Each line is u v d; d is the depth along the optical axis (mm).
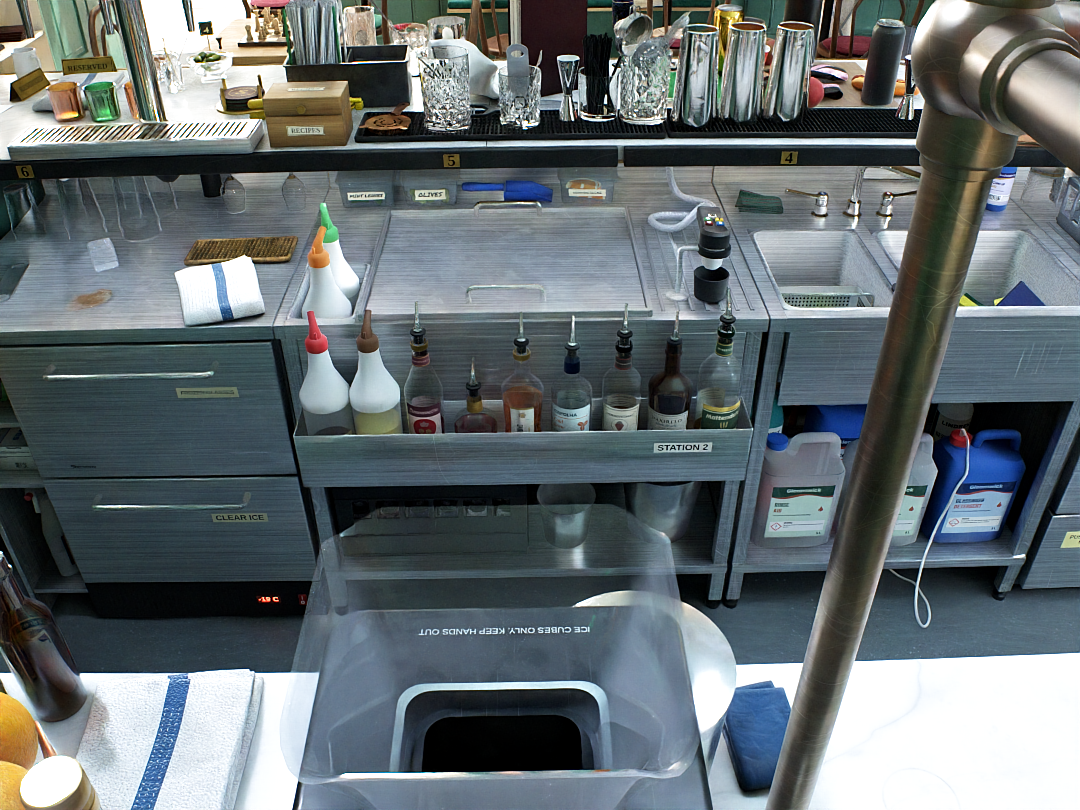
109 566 2090
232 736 822
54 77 2197
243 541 2051
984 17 290
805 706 508
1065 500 2030
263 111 1896
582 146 1775
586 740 429
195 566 2094
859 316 1749
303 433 1822
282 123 1753
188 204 2186
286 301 1806
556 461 1796
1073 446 1987
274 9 5252
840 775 813
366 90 1941
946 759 823
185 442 1888
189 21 1651
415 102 1990
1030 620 2184
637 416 1775
